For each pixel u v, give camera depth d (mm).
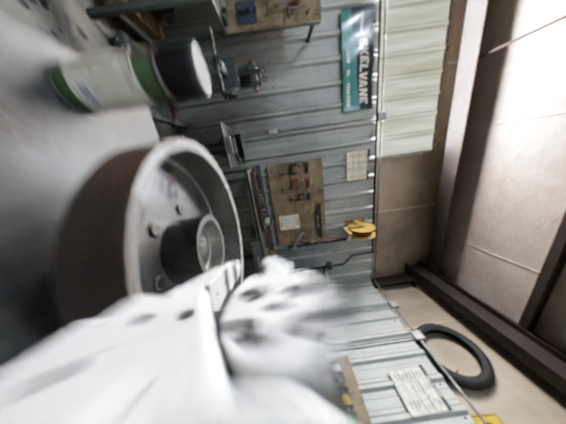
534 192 1738
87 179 154
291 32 1863
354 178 2373
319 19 1548
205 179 366
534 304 1732
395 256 3016
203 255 319
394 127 2326
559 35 1443
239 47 1863
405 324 2383
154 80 233
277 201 2402
